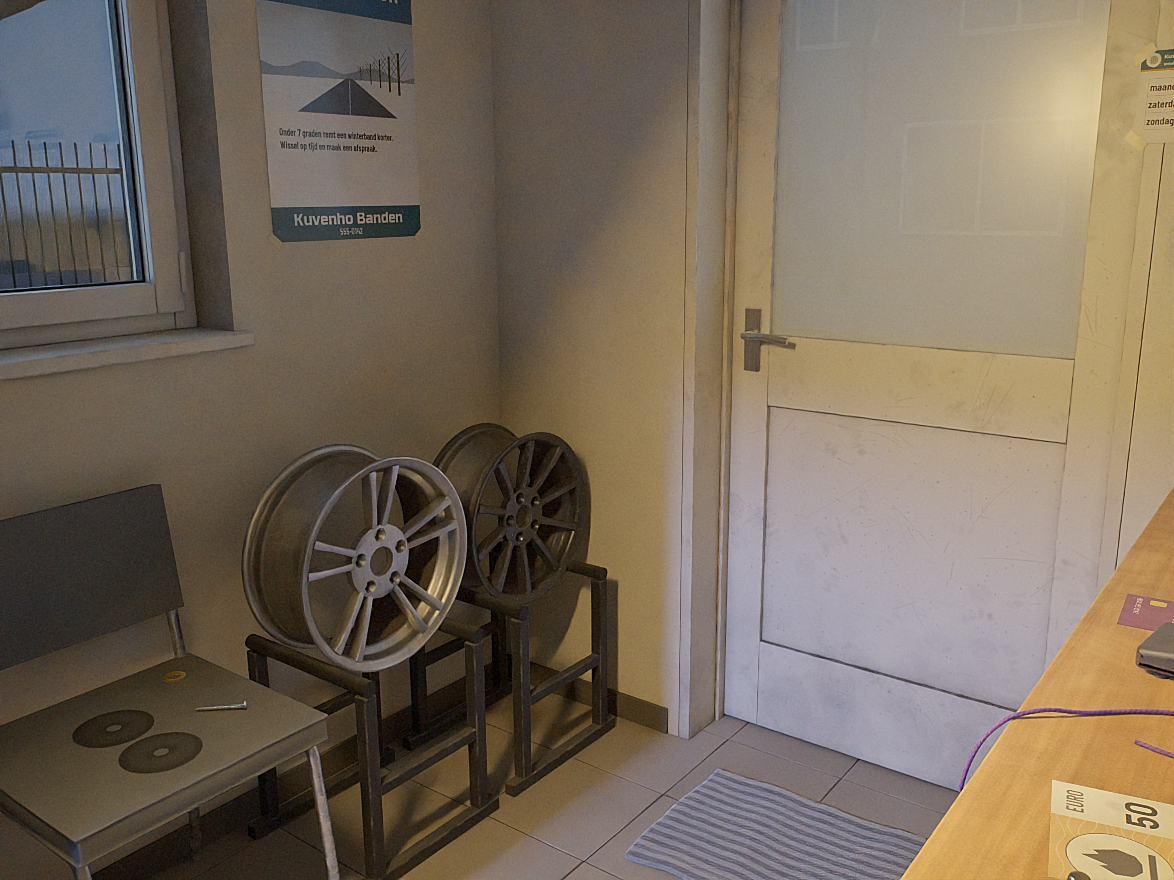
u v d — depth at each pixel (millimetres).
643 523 2552
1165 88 1719
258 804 2277
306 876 2082
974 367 2151
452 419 2627
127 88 1976
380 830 2010
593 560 2673
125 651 1983
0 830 1833
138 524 1883
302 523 1973
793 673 2555
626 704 2684
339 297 2287
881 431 2314
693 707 2590
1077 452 2059
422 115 2413
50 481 1824
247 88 2036
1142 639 927
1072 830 648
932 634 2330
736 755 2520
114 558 1843
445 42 2441
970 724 2300
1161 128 1733
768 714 2622
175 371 1991
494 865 2112
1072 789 693
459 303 2593
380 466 2016
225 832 2215
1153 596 1025
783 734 2617
